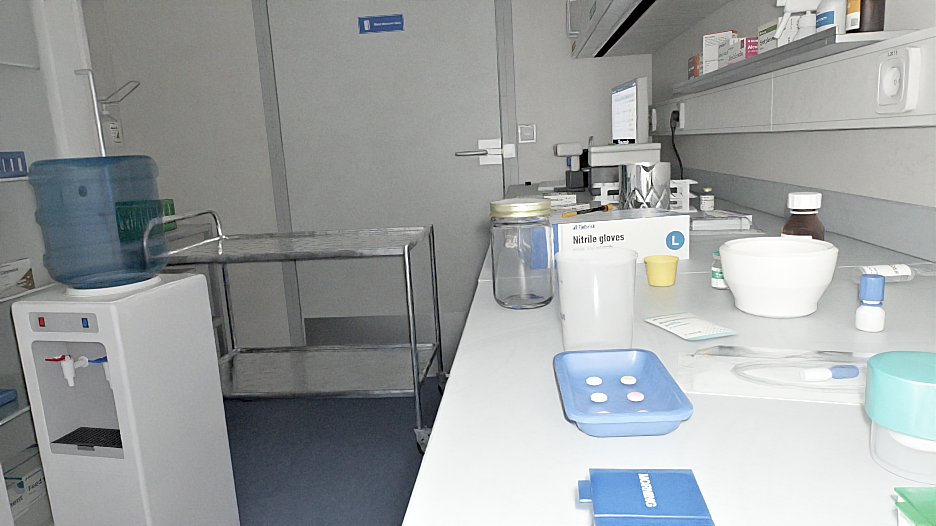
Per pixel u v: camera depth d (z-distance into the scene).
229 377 2.504
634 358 0.508
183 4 2.815
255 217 2.976
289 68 2.817
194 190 2.973
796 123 1.180
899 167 0.951
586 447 0.397
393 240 2.397
